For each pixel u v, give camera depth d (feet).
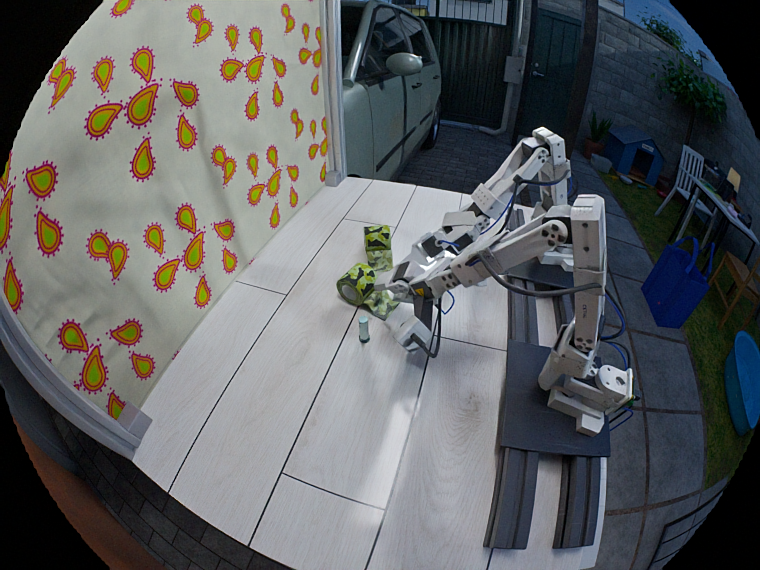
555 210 0.751
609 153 10.867
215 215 1.487
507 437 0.980
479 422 1.174
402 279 1.277
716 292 4.896
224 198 1.523
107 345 0.908
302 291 1.734
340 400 1.252
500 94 11.490
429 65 6.917
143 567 1.129
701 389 3.120
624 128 10.001
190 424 1.098
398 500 0.943
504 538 0.715
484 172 8.789
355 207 2.445
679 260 4.277
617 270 5.467
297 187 2.278
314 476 1.001
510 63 9.166
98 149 0.692
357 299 1.600
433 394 1.278
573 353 0.842
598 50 8.343
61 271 0.645
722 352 3.560
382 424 1.176
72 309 0.715
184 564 1.715
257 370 1.340
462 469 1.027
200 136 1.212
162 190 1.090
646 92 8.457
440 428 1.161
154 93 0.851
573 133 3.993
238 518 0.832
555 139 1.125
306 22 1.632
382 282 1.417
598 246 0.630
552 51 9.432
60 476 1.222
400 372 1.361
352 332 1.527
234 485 0.933
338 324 1.563
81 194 0.677
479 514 0.885
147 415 1.086
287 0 1.336
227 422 1.133
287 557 0.745
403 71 3.606
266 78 1.519
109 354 0.920
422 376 1.346
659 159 8.762
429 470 1.030
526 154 1.255
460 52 10.747
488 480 0.985
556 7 7.734
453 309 1.648
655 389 3.357
